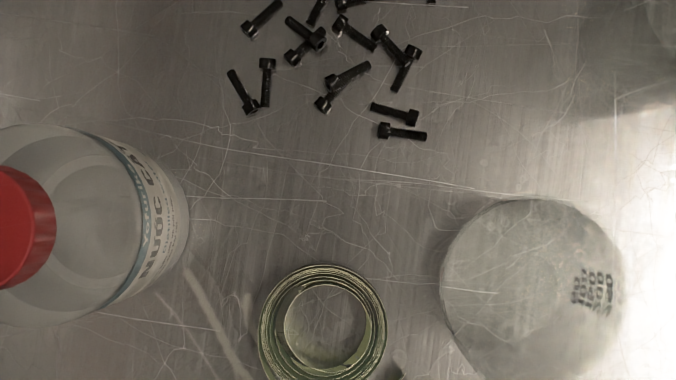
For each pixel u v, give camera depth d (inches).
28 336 16.42
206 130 16.55
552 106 16.55
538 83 16.57
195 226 16.48
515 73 16.57
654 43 16.59
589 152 16.52
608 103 16.55
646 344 16.39
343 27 16.39
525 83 16.57
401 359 16.39
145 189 13.11
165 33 16.61
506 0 16.62
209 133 16.54
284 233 16.48
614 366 16.38
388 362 16.39
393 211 16.49
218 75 16.58
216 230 16.48
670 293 16.43
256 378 16.38
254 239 16.47
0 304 16.44
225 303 16.43
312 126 16.54
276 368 15.86
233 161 16.52
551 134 16.53
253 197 16.50
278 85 16.57
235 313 16.43
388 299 16.43
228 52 16.60
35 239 10.17
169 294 16.44
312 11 16.47
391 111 16.37
